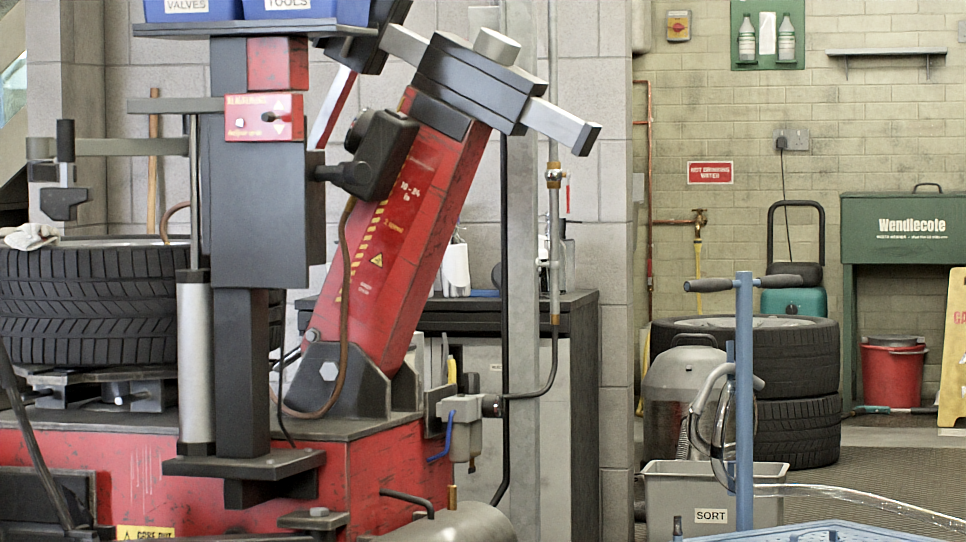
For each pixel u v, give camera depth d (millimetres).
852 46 9637
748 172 9761
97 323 4526
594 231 6142
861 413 9070
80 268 4524
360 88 6256
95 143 4373
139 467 4546
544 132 4486
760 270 9775
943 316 9623
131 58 6391
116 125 6412
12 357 4603
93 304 4524
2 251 4603
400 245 4564
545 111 4483
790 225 9736
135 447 4546
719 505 6224
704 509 6234
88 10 6291
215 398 4289
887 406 9153
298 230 4175
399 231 4563
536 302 5032
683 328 7668
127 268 4526
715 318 8116
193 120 4305
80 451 4591
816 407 7645
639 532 6458
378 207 4576
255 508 4462
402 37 4579
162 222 4743
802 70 9687
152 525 4543
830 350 7707
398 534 4346
